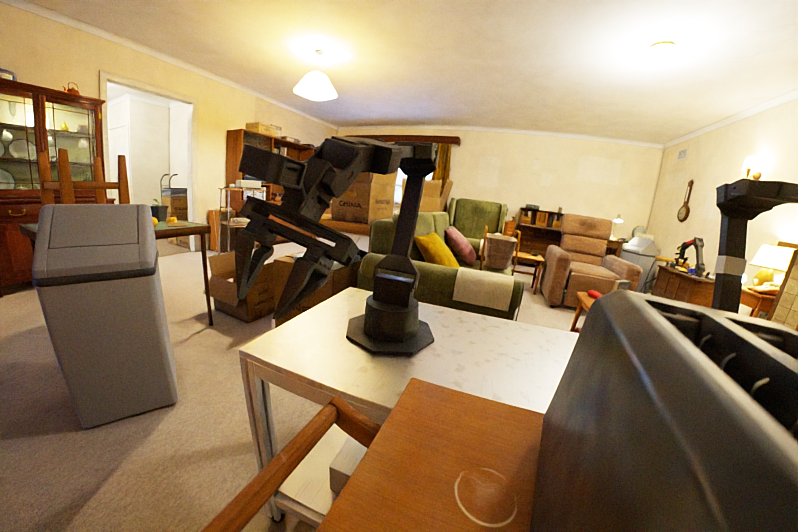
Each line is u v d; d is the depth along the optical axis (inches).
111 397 31.99
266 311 75.36
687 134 123.02
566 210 180.95
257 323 70.49
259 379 20.45
